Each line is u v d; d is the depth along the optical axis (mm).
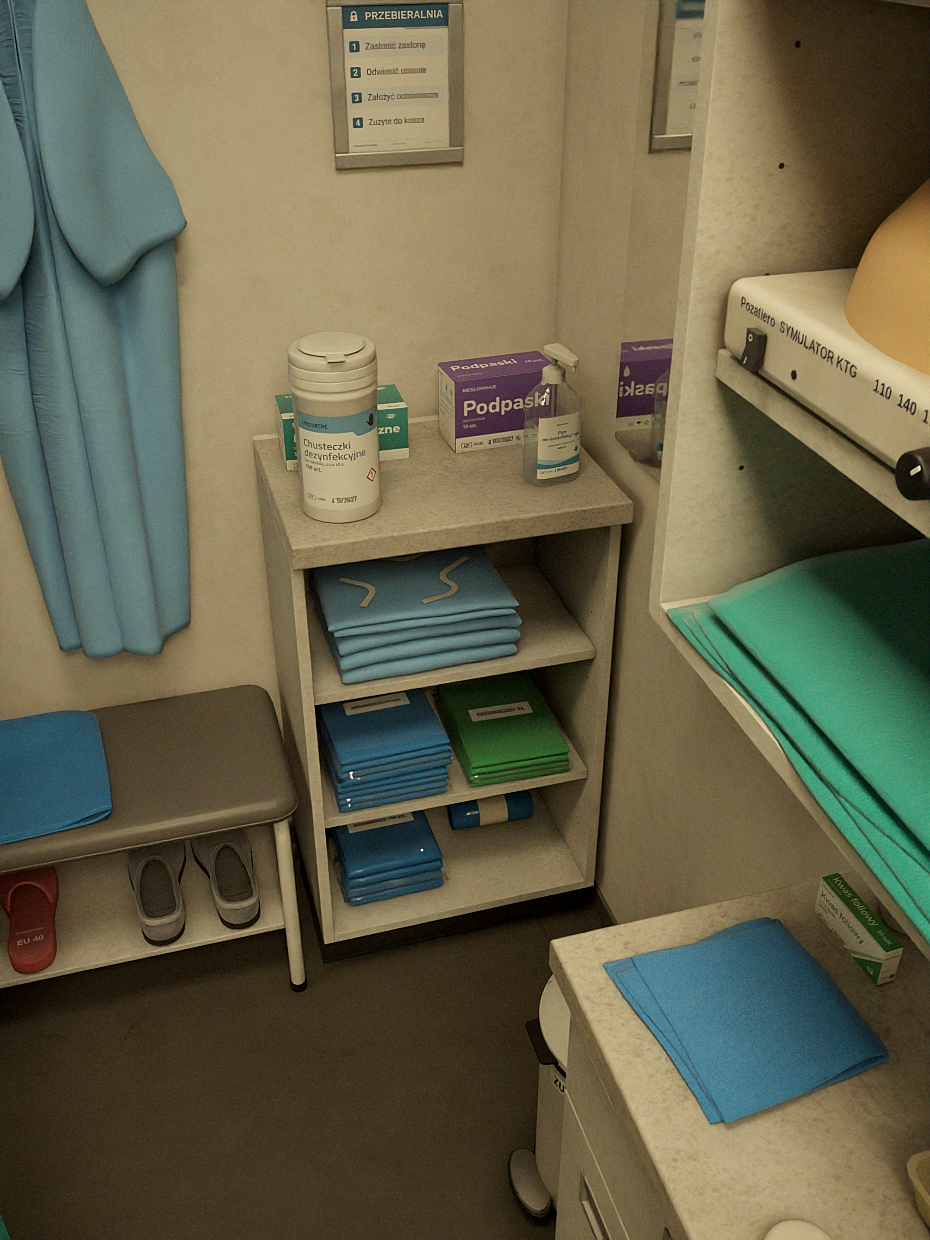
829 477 820
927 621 745
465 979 2124
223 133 1694
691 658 797
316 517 1671
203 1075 1955
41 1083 1942
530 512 1697
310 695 1784
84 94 1507
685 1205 814
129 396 1797
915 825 598
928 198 594
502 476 1798
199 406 1888
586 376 1888
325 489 1639
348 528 1655
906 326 573
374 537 1638
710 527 813
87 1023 2043
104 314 1690
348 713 1995
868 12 661
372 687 1837
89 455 1764
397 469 1819
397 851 2110
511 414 1866
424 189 1814
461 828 2269
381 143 1755
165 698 2092
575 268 1864
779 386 668
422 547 1666
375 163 1763
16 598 1968
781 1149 849
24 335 1688
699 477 789
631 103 1582
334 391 1560
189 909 2064
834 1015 933
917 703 675
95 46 1504
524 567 2150
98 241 1585
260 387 1901
